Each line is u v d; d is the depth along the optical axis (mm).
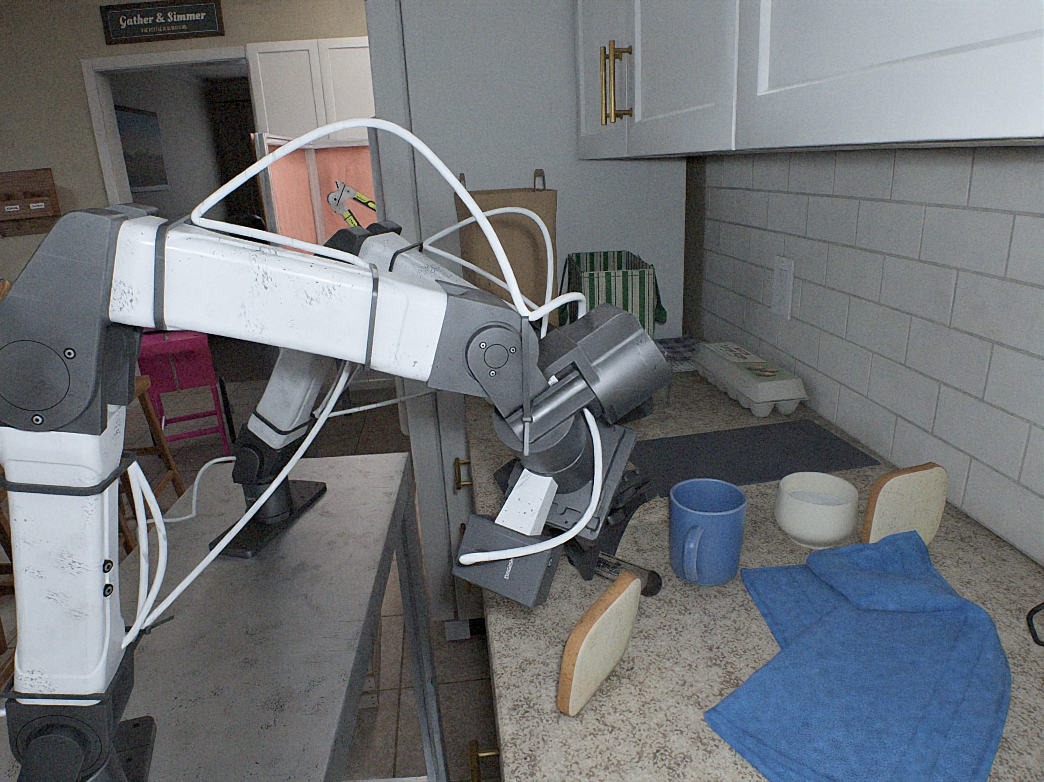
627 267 1585
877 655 584
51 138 3874
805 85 551
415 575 1161
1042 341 684
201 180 7737
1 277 4098
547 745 527
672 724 540
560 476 478
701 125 786
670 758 508
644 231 1623
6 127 3819
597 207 1591
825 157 1069
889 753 482
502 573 455
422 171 1519
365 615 712
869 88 467
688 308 1806
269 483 879
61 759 405
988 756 462
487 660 1898
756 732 517
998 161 718
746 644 626
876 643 598
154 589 466
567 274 1637
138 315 345
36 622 390
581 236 1610
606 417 459
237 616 717
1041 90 324
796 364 1230
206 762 530
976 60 365
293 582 775
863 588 644
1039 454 699
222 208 8431
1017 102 340
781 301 1254
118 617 435
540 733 539
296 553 836
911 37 427
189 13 3742
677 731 533
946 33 395
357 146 3457
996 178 724
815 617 650
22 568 378
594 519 509
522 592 448
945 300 827
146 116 6234
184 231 353
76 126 3870
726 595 700
